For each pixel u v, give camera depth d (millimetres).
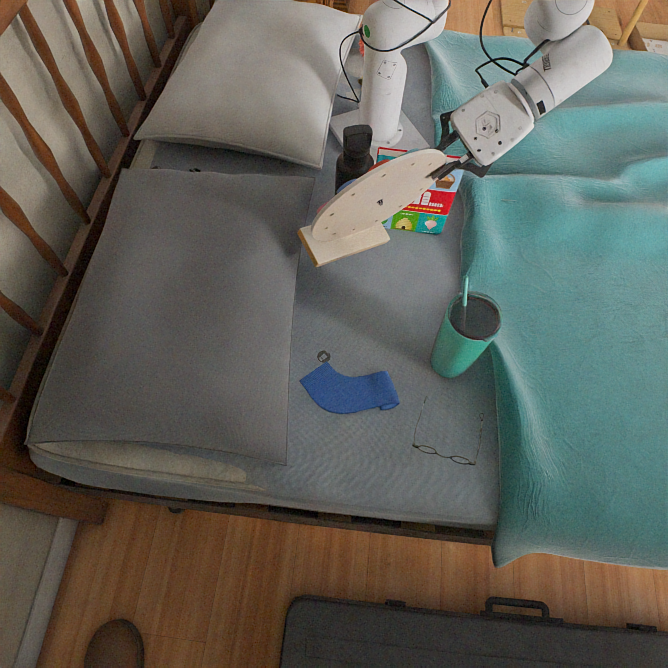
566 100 1272
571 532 783
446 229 1067
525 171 1141
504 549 840
